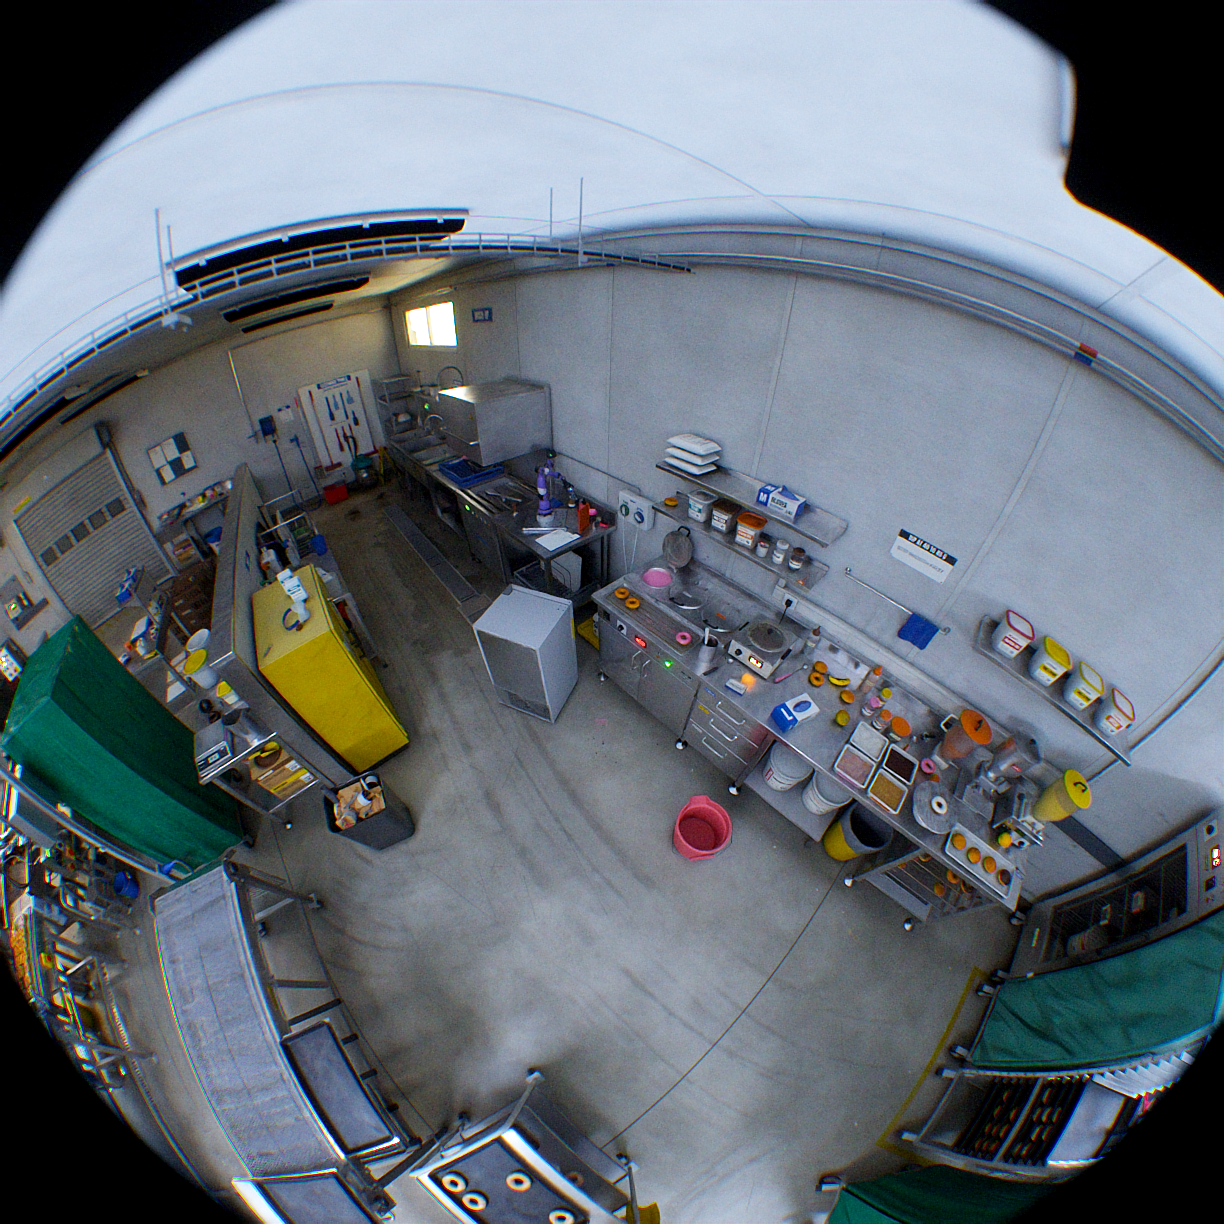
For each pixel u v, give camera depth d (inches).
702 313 66.56
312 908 63.35
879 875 72.49
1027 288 26.77
